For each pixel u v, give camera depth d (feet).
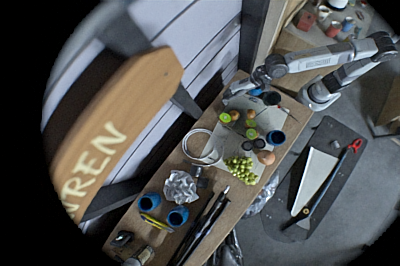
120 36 0.702
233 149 2.553
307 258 5.095
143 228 2.314
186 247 2.084
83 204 1.123
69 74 0.851
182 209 2.181
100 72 1.052
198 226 2.251
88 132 0.820
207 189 2.441
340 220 5.351
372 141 5.887
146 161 2.761
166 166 2.497
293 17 3.497
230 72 3.631
